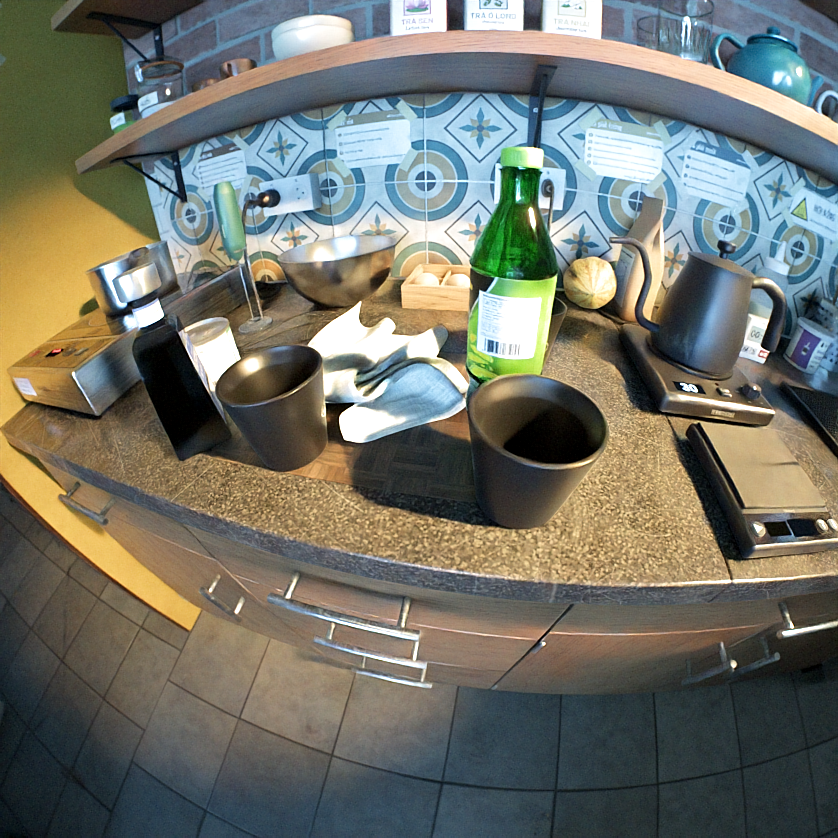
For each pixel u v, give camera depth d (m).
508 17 0.252
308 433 0.259
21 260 0.337
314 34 0.278
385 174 0.545
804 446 0.286
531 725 0.718
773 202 0.403
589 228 0.547
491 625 0.348
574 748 0.653
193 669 0.780
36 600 0.797
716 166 0.404
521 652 0.420
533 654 0.422
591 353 0.435
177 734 0.611
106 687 0.651
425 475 0.275
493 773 0.622
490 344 0.237
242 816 0.476
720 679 0.572
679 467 0.274
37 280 0.383
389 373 0.331
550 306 0.225
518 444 0.262
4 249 0.295
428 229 0.607
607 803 0.518
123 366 0.351
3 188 0.251
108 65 0.325
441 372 0.329
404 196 0.570
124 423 0.330
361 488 0.266
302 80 0.308
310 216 0.615
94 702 0.599
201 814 0.451
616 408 0.342
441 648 0.460
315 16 0.259
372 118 0.474
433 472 0.277
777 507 0.202
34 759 0.364
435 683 0.826
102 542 0.594
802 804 0.321
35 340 0.406
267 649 0.873
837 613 0.279
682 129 0.383
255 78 0.288
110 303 0.406
